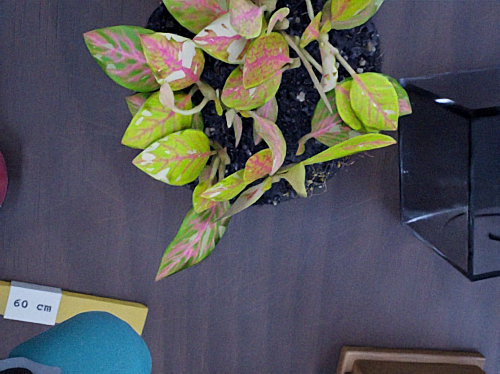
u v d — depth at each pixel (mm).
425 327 467
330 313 448
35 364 117
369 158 426
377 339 461
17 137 376
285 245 428
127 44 283
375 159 427
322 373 458
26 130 376
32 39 365
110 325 125
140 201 401
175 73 271
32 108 374
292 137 329
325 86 298
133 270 410
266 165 288
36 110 375
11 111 372
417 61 417
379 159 428
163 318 423
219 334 434
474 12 417
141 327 415
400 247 447
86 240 399
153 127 279
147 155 278
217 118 320
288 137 328
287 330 444
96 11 368
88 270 404
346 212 432
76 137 383
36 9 362
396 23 408
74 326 124
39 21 363
